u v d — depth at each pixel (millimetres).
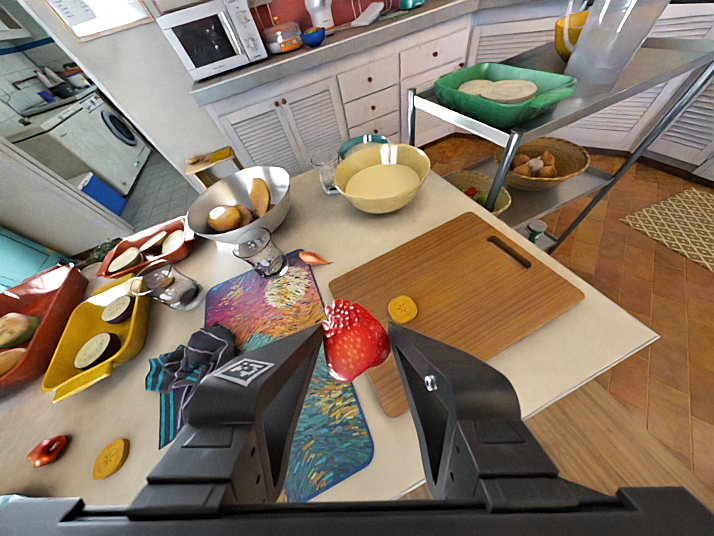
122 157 2872
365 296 397
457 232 446
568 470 366
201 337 380
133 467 319
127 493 301
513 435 57
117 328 472
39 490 323
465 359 79
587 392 420
